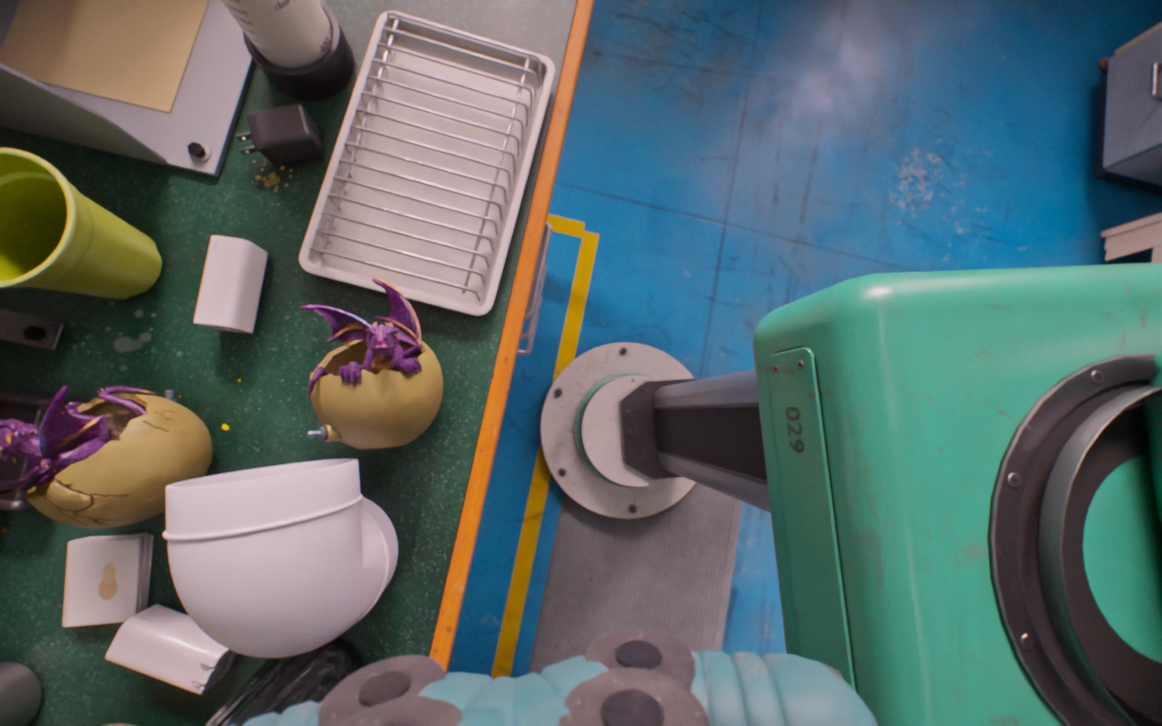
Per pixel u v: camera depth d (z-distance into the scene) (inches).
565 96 15.53
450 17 15.42
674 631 43.63
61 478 9.58
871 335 5.50
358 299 14.09
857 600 5.70
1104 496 5.37
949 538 5.12
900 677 5.22
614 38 50.10
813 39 52.63
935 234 51.40
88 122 12.06
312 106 14.61
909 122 52.69
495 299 14.51
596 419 39.55
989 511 5.21
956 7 55.13
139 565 12.34
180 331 13.47
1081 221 53.54
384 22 14.52
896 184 51.61
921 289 5.51
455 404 14.03
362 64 14.93
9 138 13.59
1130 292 5.74
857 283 5.80
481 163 13.72
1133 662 5.17
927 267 50.84
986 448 5.29
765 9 52.43
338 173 14.02
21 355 12.98
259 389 13.51
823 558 6.25
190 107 13.99
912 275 5.76
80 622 12.00
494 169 14.86
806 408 6.43
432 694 2.08
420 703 2.02
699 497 45.29
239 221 13.99
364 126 13.59
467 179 14.73
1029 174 53.54
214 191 14.01
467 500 13.77
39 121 12.63
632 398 39.43
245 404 13.43
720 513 45.32
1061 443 5.38
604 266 47.11
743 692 2.06
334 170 13.82
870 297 5.56
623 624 43.23
